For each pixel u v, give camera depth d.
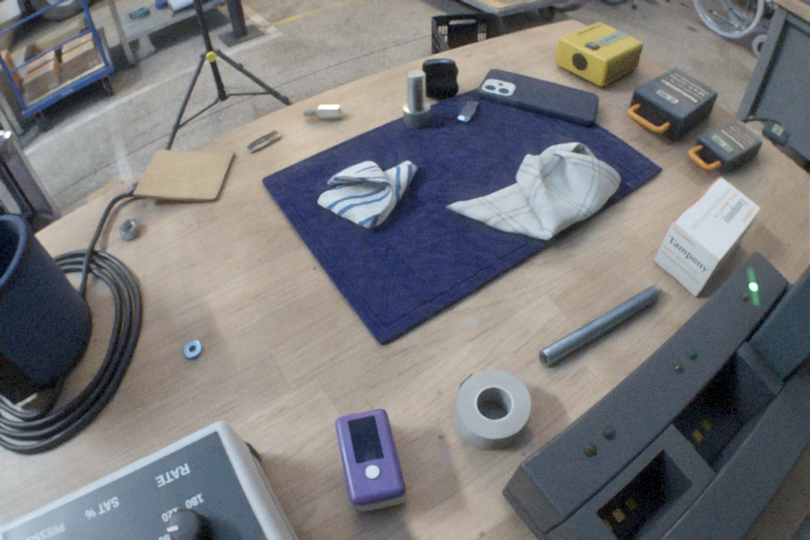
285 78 2.321
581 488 0.244
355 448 0.307
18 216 0.342
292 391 0.369
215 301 0.422
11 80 1.928
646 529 0.235
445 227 0.457
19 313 0.310
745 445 0.247
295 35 2.644
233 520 0.244
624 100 0.598
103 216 0.485
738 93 2.265
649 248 0.441
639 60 0.639
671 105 0.526
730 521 0.220
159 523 0.240
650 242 0.445
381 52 2.438
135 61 2.678
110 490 0.251
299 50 2.511
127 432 0.347
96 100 2.417
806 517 0.272
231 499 0.251
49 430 0.338
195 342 0.393
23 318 0.315
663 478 0.263
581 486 0.245
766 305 0.307
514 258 0.432
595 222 0.462
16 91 1.986
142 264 0.452
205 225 0.479
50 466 0.325
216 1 2.667
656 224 0.459
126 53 2.538
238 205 0.494
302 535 0.303
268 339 0.397
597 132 0.543
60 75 2.264
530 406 0.328
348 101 0.600
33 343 0.331
